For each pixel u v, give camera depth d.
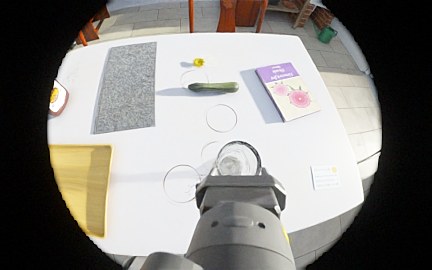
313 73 0.582
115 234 0.325
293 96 0.504
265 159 0.430
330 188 0.410
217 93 0.503
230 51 0.584
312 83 0.559
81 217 0.326
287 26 1.887
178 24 1.705
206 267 0.072
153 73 0.510
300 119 0.491
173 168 0.401
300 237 0.961
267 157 0.433
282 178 0.413
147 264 0.064
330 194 0.403
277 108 0.495
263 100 0.507
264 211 0.116
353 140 1.297
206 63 0.548
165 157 0.410
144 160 0.403
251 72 0.550
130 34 1.593
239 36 0.626
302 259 0.896
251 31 1.755
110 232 0.325
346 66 1.710
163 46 0.569
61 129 0.411
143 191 0.373
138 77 0.500
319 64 1.647
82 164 0.379
